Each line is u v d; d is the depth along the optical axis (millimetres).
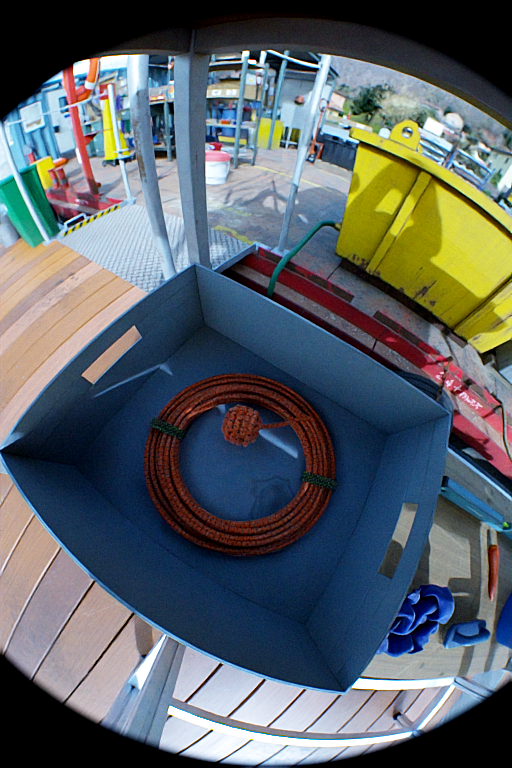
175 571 229
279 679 108
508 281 588
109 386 301
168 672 152
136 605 129
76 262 857
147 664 221
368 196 706
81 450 298
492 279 638
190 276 334
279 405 388
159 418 341
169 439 320
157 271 880
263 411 400
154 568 207
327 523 329
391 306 1063
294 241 1193
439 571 308
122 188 1388
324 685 109
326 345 319
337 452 388
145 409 362
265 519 299
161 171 1680
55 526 144
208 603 199
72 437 267
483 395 884
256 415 328
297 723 216
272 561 290
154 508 295
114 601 358
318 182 2091
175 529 271
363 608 190
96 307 746
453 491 344
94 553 157
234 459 353
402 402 320
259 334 390
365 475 376
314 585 279
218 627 161
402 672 194
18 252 857
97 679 197
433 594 245
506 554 327
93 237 964
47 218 836
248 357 448
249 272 1125
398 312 1051
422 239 720
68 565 366
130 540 230
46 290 748
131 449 328
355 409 413
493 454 976
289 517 298
